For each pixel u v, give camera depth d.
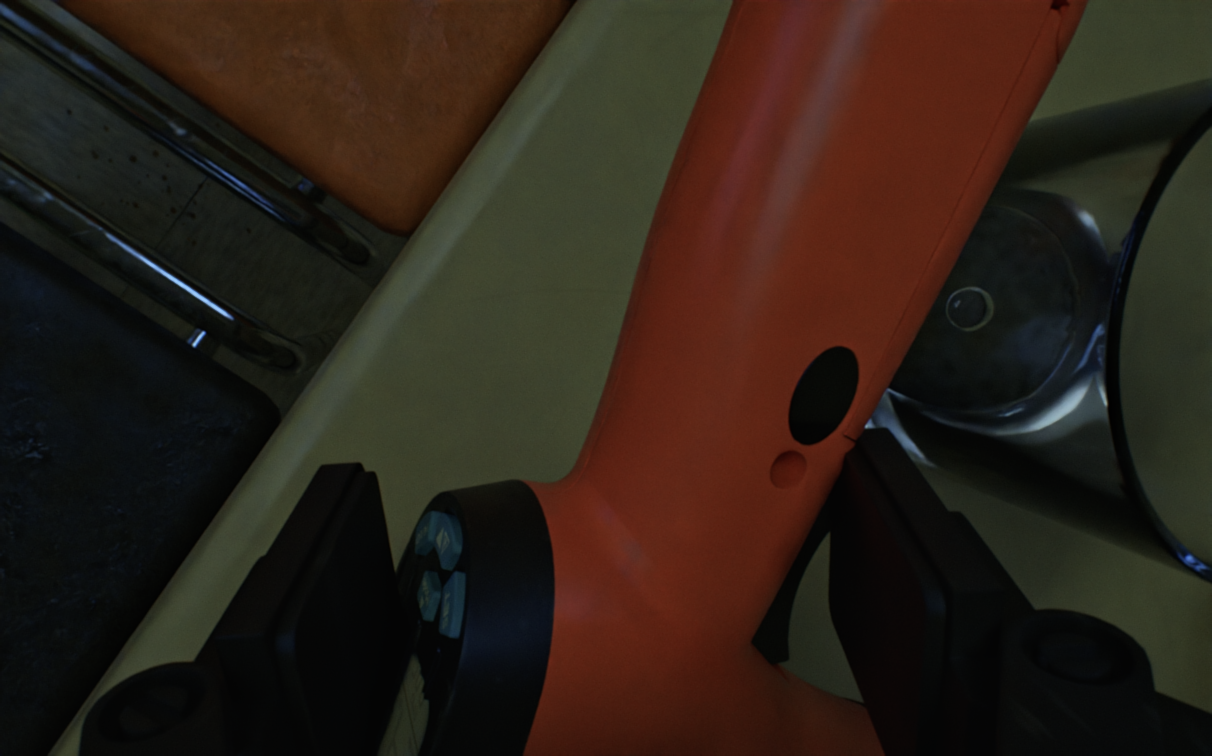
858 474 0.111
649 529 0.114
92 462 0.417
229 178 0.458
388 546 0.128
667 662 0.112
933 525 0.097
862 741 0.142
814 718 0.135
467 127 0.452
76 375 0.411
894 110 0.105
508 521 0.114
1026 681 0.078
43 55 0.428
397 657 0.129
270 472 0.185
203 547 0.186
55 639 0.422
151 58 0.411
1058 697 0.076
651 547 0.114
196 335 0.468
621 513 0.115
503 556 0.109
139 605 0.434
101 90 0.436
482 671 0.102
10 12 0.420
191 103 0.832
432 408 0.191
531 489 0.122
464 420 0.193
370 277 0.573
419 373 0.189
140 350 0.419
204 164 0.455
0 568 0.411
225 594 0.183
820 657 0.228
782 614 0.132
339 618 0.105
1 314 0.399
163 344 0.427
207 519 0.440
